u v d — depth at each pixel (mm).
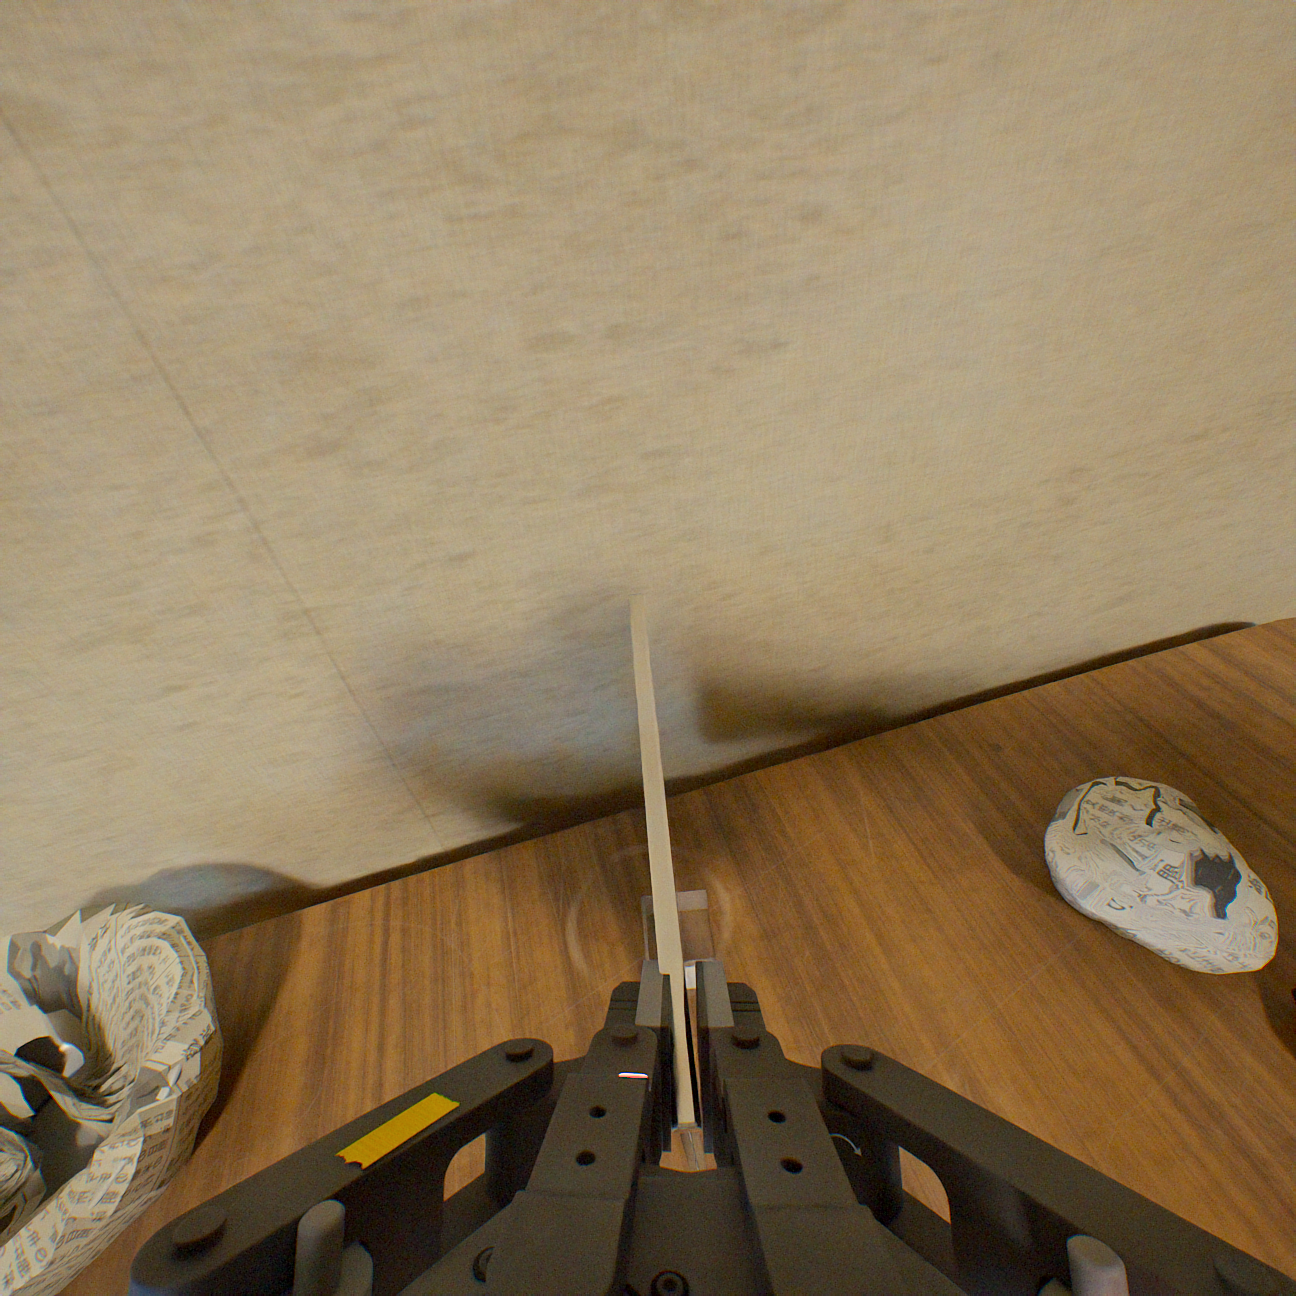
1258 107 224
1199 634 429
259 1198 81
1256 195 244
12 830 277
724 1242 73
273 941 306
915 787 327
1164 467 321
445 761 319
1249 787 306
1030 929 270
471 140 173
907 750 344
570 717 322
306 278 183
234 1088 262
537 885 312
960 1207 86
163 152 161
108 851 298
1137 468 317
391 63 161
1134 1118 222
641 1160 90
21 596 217
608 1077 96
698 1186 82
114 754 266
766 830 319
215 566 228
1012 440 285
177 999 228
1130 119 215
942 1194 213
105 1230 202
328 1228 76
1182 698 348
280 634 251
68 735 255
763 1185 74
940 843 303
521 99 171
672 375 228
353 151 169
